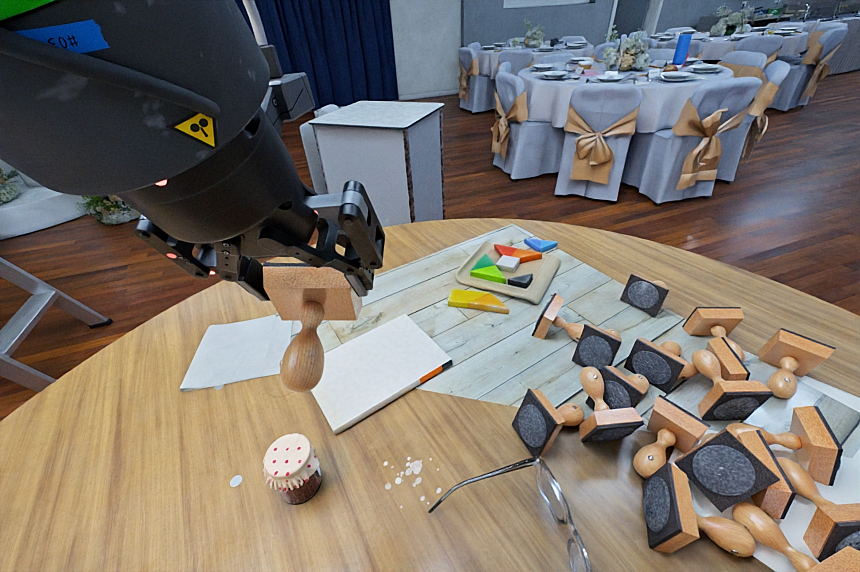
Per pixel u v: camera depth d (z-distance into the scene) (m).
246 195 0.169
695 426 0.446
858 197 2.650
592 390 0.504
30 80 0.099
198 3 0.117
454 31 6.006
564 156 2.711
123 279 2.203
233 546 0.421
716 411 0.501
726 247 2.208
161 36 0.109
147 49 0.108
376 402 0.551
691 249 2.206
